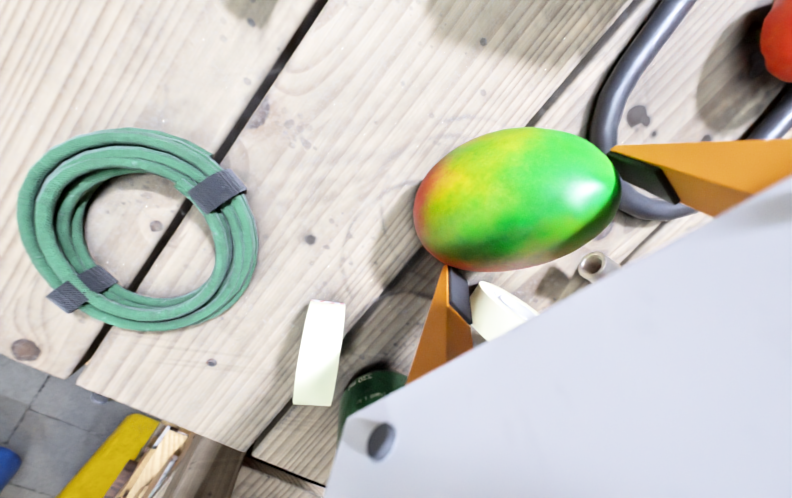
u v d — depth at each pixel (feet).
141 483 1.597
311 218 0.584
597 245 0.687
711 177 0.246
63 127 0.485
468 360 0.179
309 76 0.507
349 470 0.183
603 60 0.559
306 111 0.523
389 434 0.173
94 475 3.249
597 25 0.538
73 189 0.477
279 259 0.602
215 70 0.487
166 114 0.498
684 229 0.704
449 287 0.434
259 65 0.492
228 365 0.665
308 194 0.569
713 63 0.587
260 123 0.520
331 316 0.532
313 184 0.564
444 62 0.526
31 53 0.451
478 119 0.564
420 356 0.353
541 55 0.542
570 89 0.570
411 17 0.498
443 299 0.416
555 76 0.557
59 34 0.448
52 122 0.481
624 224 0.679
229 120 0.513
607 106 0.547
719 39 0.574
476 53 0.528
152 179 0.526
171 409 0.682
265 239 0.586
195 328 0.627
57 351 0.604
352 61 0.508
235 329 0.639
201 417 0.700
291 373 0.693
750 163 0.230
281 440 0.753
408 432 0.171
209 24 0.467
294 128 0.529
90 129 0.491
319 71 0.506
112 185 0.521
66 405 3.820
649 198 0.627
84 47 0.456
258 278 0.609
